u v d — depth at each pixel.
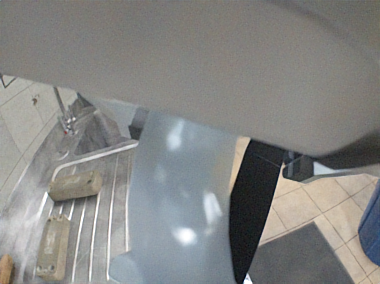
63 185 0.559
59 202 0.556
